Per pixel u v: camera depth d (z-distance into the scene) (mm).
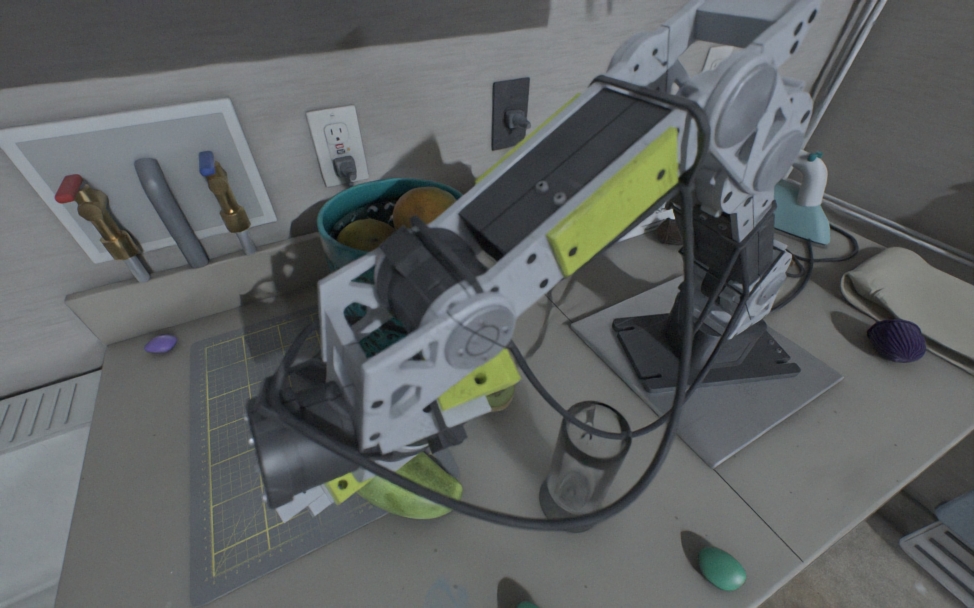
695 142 224
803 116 272
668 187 226
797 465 462
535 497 440
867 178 1061
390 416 214
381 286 228
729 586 368
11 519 594
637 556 398
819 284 690
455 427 256
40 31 422
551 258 216
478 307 196
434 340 193
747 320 488
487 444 485
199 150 536
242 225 579
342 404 235
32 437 554
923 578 1152
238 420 509
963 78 867
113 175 511
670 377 529
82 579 389
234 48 499
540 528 206
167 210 531
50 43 430
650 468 217
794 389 526
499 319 206
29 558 645
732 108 206
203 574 388
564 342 601
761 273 403
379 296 239
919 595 1124
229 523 421
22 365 611
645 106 220
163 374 567
